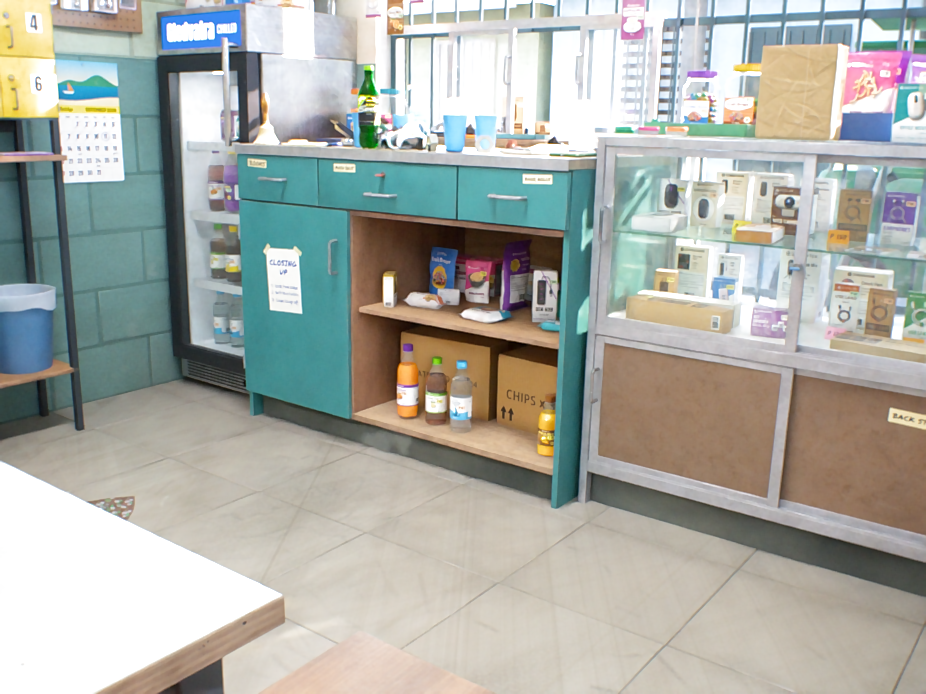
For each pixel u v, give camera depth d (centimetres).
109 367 328.8
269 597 49.4
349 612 189.7
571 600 196.2
